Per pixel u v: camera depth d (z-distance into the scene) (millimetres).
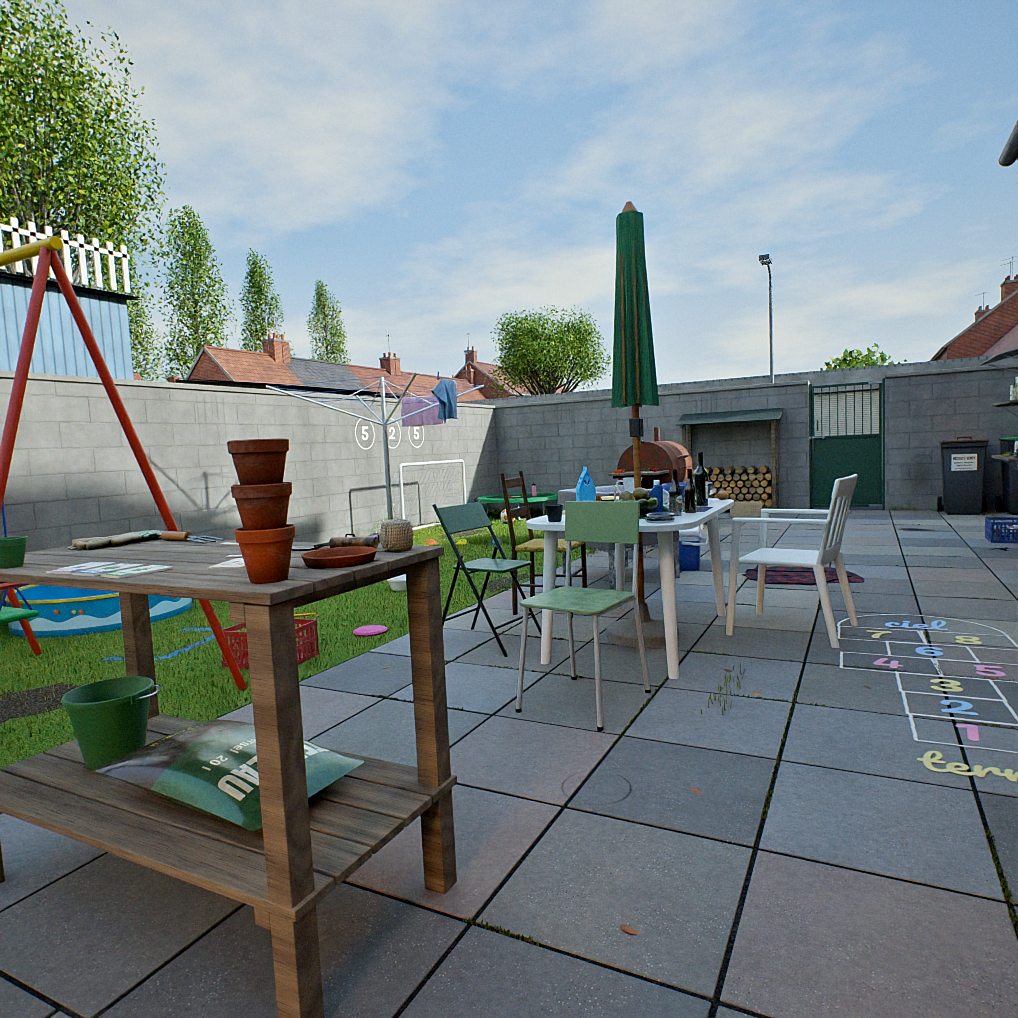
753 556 3824
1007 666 3093
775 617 4109
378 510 9131
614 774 2254
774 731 2525
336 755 1700
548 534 3403
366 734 2674
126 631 2168
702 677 3137
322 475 8190
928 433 9075
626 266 3591
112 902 1714
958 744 2354
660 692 2972
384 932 1560
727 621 3784
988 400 8740
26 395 5300
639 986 1371
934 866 1703
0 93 10301
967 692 2808
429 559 1631
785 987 1352
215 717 2926
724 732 2537
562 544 4413
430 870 1696
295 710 1244
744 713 2703
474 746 2516
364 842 1439
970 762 2221
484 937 1529
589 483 3259
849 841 1824
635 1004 1327
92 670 3688
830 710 2693
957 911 1541
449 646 3822
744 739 2470
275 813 1230
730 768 2258
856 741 2413
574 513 3072
